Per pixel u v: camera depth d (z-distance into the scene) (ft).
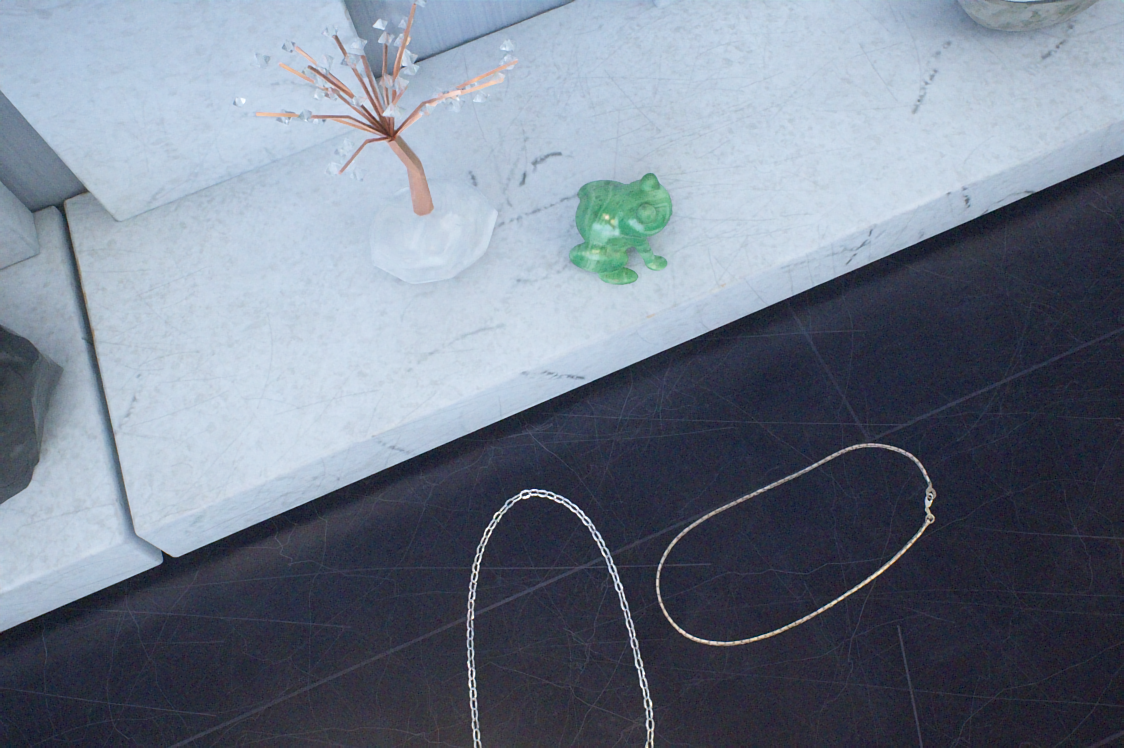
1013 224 2.102
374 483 1.999
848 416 1.959
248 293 1.985
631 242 1.868
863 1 2.143
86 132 1.869
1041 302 2.020
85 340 1.991
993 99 2.003
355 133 2.130
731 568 1.857
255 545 1.969
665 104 2.080
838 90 2.050
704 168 2.002
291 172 2.103
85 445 1.878
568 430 2.006
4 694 1.893
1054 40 2.049
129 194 2.033
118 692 1.873
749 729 1.735
